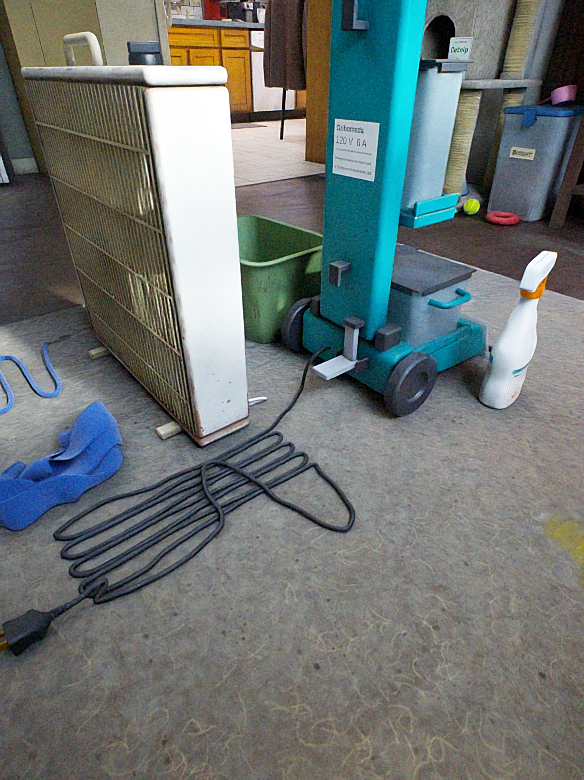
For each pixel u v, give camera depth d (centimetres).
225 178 56.6
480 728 44.4
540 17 202.7
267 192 238.9
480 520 64.8
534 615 53.5
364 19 60.2
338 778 41.2
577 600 55.0
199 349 65.8
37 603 54.8
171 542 61.8
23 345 105.8
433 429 81.1
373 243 72.6
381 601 54.9
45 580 57.2
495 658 49.6
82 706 45.9
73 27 242.9
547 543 61.6
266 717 45.1
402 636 51.6
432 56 217.0
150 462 74.4
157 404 87.2
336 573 58.0
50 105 72.5
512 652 50.1
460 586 56.5
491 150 217.4
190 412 72.6
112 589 55.8
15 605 54.6
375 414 84.6
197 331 64.2
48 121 76.4
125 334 86.0
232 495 68.6
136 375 90.6
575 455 75.6
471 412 85.1
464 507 66.7
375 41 60.1
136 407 86.4
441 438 79.1
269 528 63.7
